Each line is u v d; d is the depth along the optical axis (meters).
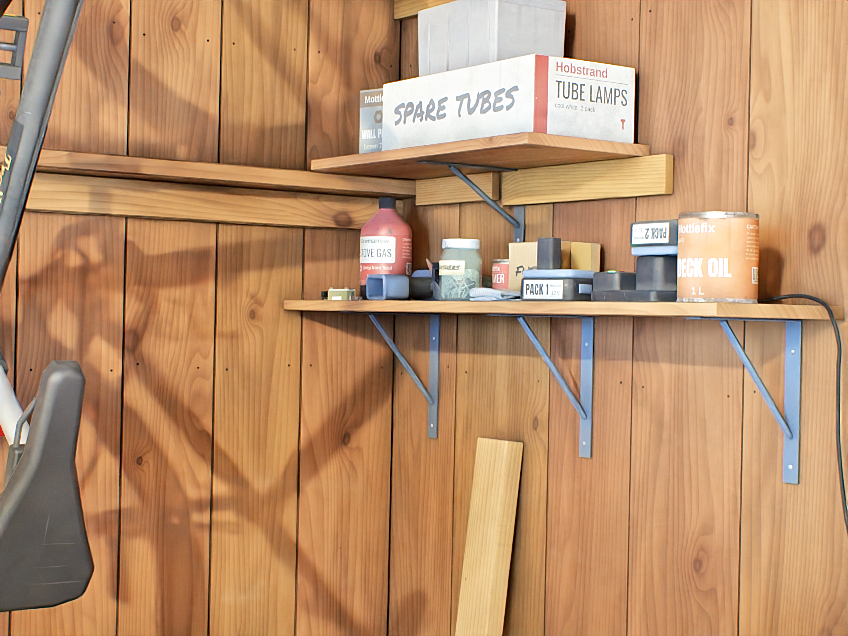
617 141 2.508
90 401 2.737
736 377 2.370
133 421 2.786
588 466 2.639
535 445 2.754
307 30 2.991
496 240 2.855
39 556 1.604
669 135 2.497
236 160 2.903
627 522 2.559
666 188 2.477
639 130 2.553
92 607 2.744
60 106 2.699
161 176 2.716
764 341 2.326
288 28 2.965
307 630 3.003
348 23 3.044
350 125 3.049
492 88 2.497
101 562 2.753
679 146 2.478
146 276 2.798
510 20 2.557
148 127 2.797
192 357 2.853
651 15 2.536
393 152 2.672
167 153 2.820
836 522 2.211
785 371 2.287
